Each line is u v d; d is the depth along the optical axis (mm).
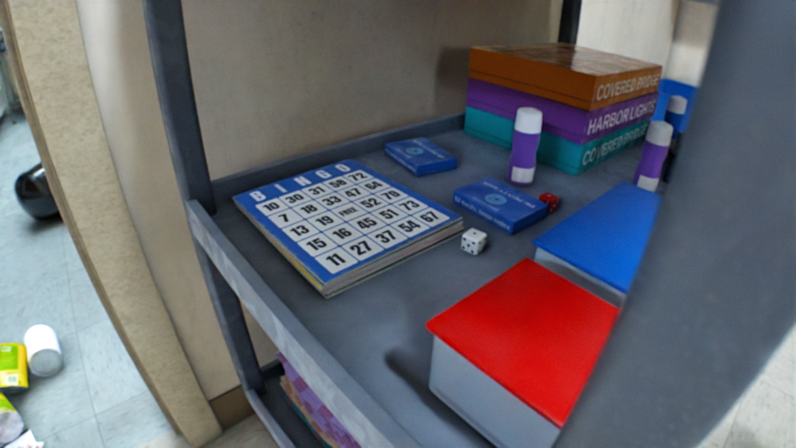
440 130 704
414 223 432
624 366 88
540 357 224
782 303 58
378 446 235
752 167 56
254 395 623
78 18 338
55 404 731
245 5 462
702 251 67
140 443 691
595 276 323
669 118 682
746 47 51
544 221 477
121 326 523
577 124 551
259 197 472
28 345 773
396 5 606
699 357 73
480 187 505
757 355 64
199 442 698
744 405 773
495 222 461
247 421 764
